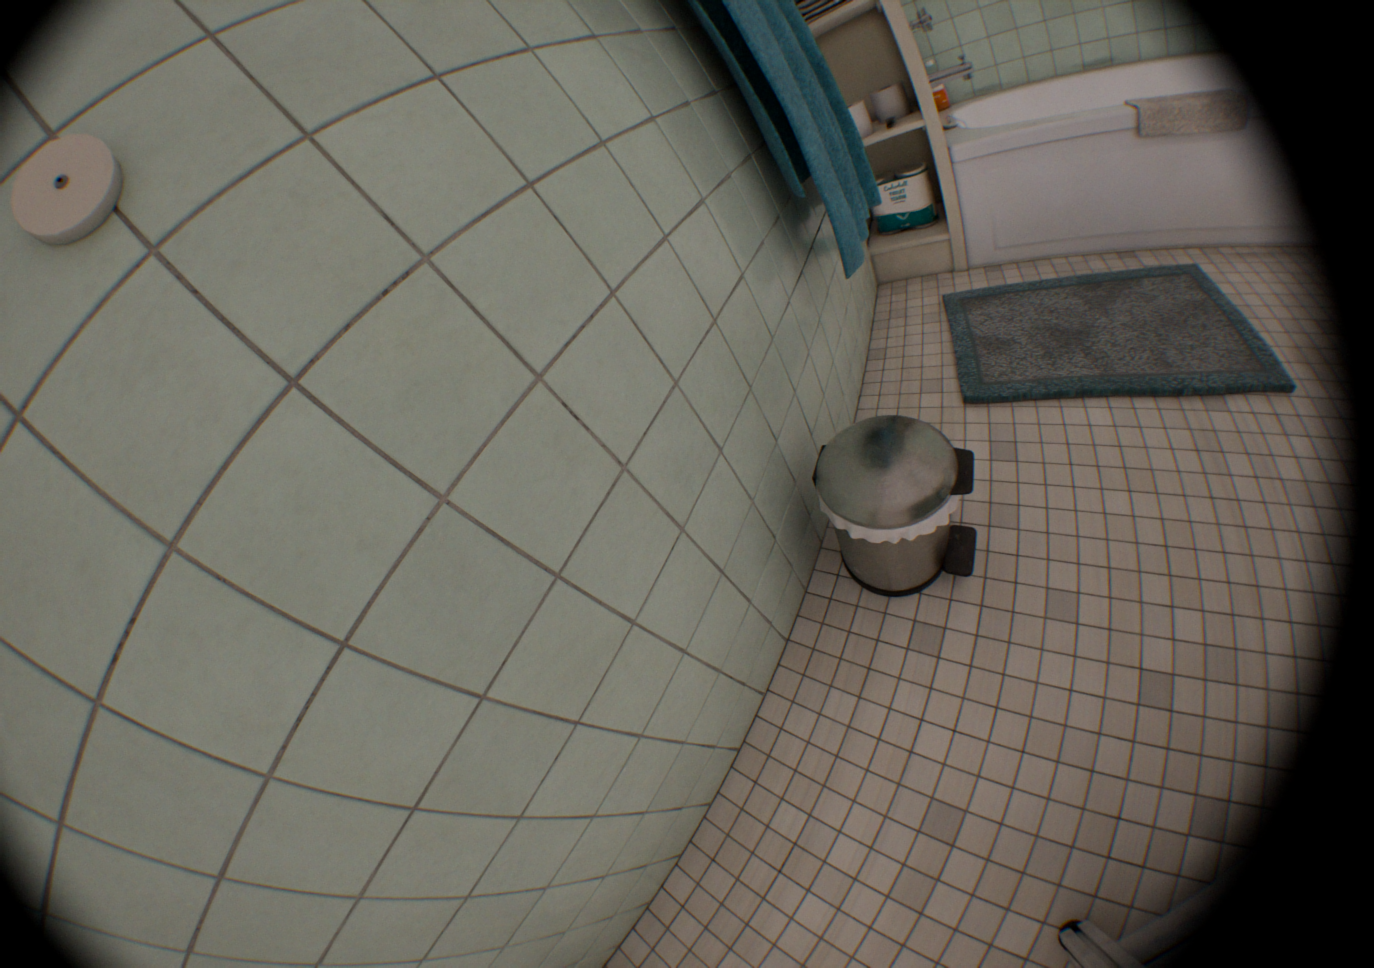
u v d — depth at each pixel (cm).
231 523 13.4
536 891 26.7
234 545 13.5
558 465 26.6
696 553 39.0
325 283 15.5
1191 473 23.8
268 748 13.7
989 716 33.4
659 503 34.5
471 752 22.6
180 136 8.3
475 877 22.3
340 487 17.2
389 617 19.1
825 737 46.7
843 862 33.0
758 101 35.2
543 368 25.2
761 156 46.5
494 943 23.0
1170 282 32.2
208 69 7.8
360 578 18.0
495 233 21.7
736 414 42.7
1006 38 47.5
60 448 7.1
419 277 18.9
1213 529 18.7
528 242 23.4
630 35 27.4
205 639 12.2
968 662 39.7
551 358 25.5
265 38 9.2
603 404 29.0
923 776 34.5
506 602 24.4
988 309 69.2
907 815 32.4
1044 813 21.1
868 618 54.2
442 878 20.3
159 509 10.9
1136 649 22.7
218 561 12.9
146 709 9.4
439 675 21.2
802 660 57.2
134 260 8.6
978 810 27.0
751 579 48.5
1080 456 40.8
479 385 22.2
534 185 23.1
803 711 51.5
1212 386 22.2
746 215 43.1
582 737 29.8
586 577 29.0
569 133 24.4
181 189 9.3
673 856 44.5
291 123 12.2
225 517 13.2
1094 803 17.3
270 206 12.7
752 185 44.3
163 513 11.0
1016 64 52.2
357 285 16.7
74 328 7.0
